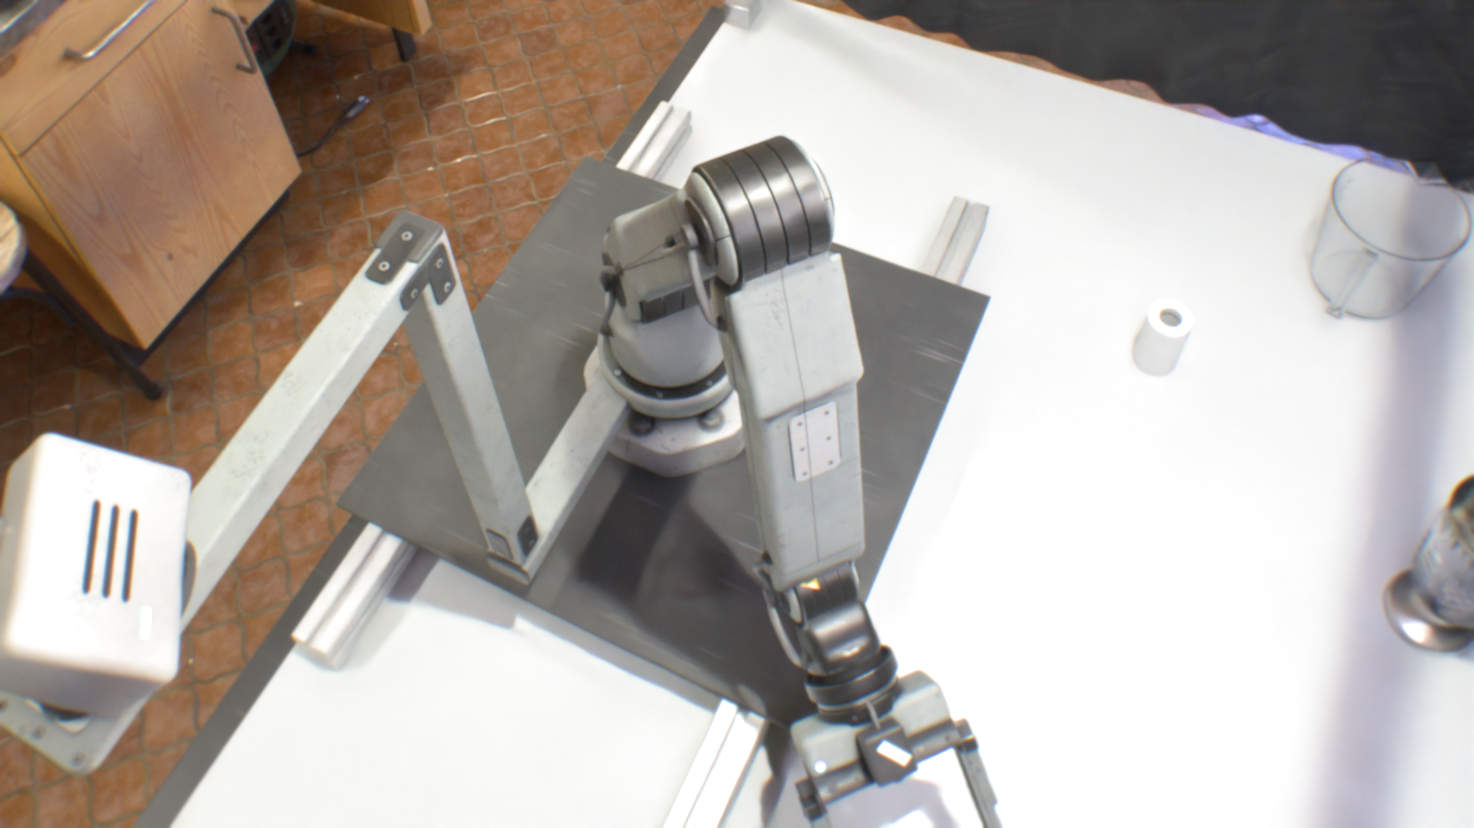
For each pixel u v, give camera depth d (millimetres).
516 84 2652
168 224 2081
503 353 1272
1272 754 1004
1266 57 1415
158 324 2129
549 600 1091
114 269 1994
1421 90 1352
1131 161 1453
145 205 2017
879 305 1282
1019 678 1063
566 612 1083
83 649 444
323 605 1106
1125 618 1092
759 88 1574
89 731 545
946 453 1215
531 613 1132
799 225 702
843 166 1477
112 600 464
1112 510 1162
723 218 695
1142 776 1001
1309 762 997
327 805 1027
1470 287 1301
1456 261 1325
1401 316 1283
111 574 470
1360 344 1264
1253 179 1423
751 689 1028
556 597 1093
